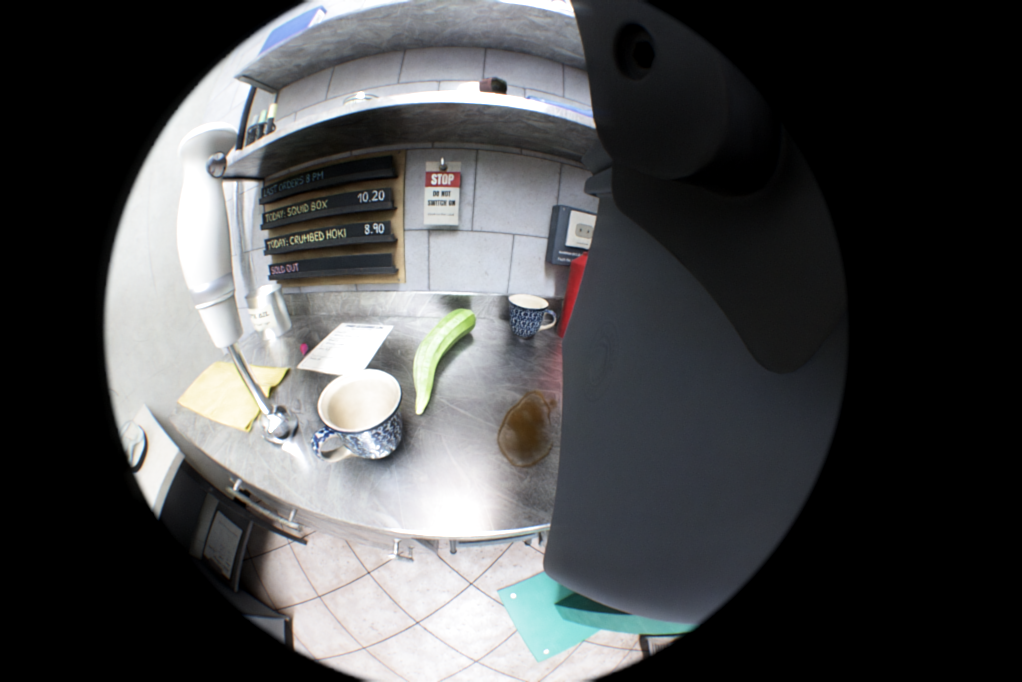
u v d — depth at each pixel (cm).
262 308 35.5
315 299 50.3
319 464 18.2
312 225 41.5
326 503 14.3
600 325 8.7
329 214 37.8
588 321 10.7
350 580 36.9
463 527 15.1
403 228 45.2
